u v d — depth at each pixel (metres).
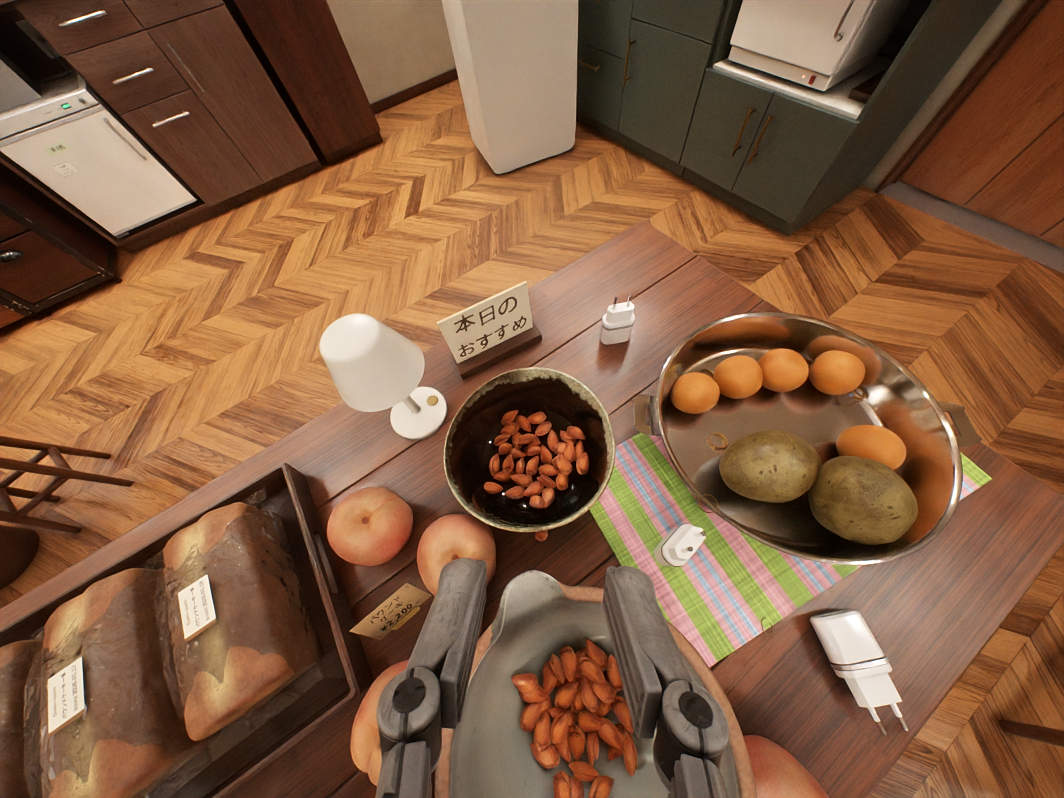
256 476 0.437
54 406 1.490
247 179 1.982
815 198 1.393
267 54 1.692
